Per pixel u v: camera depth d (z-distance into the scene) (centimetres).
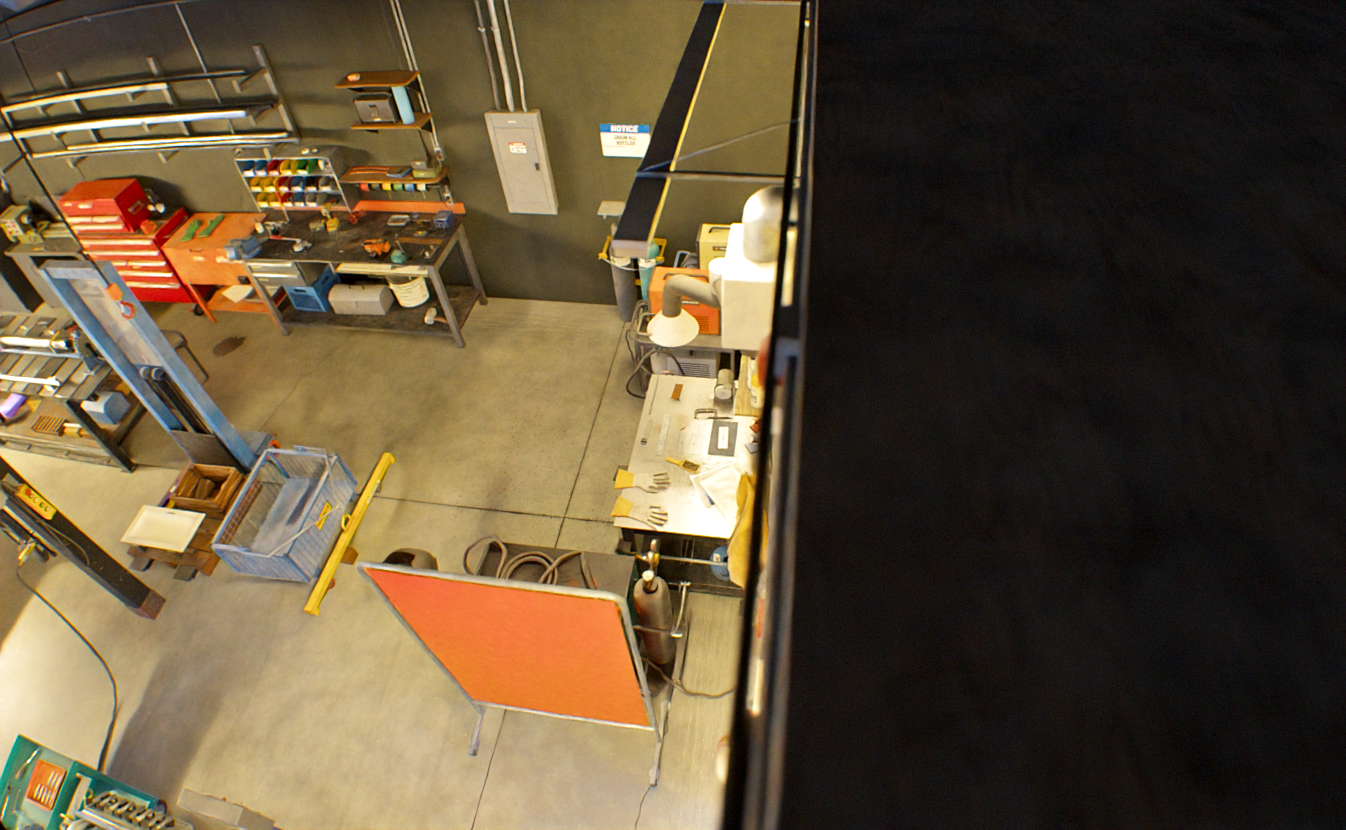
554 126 490.0
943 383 106.6
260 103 486.0
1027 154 152.7
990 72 183.2
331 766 360.6
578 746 367.2
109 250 577.5
